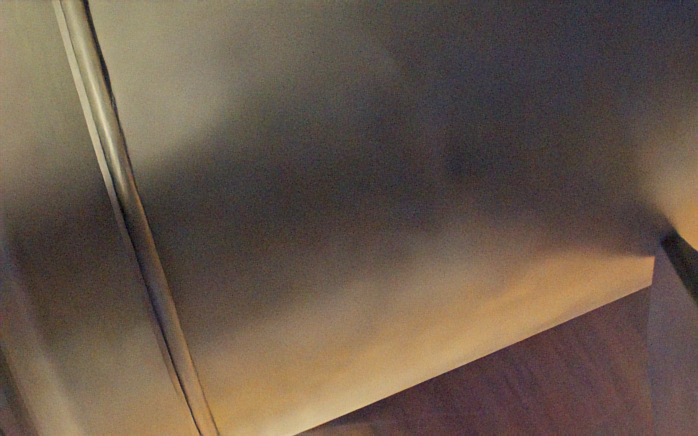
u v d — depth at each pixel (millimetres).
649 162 140
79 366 127
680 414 141
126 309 128
